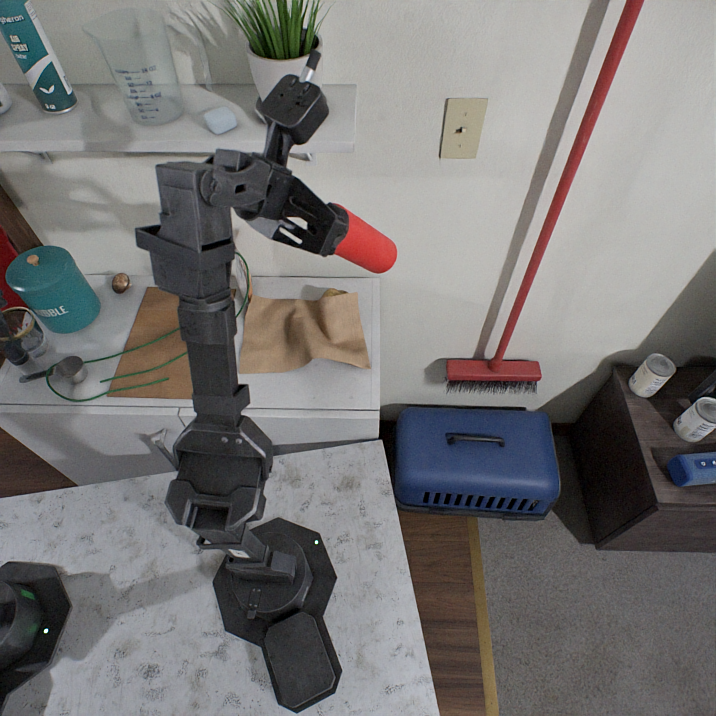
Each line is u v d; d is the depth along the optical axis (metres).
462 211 1.053
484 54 0.797
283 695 0.747
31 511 0.962
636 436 1.345
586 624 1.534
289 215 0.577
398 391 1.673
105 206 1.065
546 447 1.542
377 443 1.034
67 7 0.757
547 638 1.514
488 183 0.995
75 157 0.969
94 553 0.917
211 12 0.758
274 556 0.730
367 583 0.883
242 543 0.568
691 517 1.300
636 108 0.863
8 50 0.810
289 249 1.155
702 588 1.588
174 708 0.784
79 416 1.002
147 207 1.065
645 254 1.141
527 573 1.619
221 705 0.785
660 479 1.274
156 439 1.084
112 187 1.025
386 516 0.949
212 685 0.800
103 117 0.789
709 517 1.296
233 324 0.472
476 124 0.889
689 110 0.864
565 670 1.468
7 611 0.790
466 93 0.849
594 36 0.772
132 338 1.089
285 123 0.434
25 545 0.926
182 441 0.523
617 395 1.470
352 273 1.215
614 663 1.476
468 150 0.931
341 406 0.993
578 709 1.415
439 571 1.625
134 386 1.014
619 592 1.584
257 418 0.990
